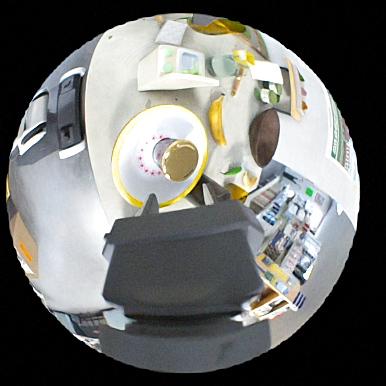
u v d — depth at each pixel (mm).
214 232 76
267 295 1352
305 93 255
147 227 86
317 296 578
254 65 254
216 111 302
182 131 291
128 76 180
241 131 439
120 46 119
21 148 227
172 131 291
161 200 325
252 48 243
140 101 225
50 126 436
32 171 528
